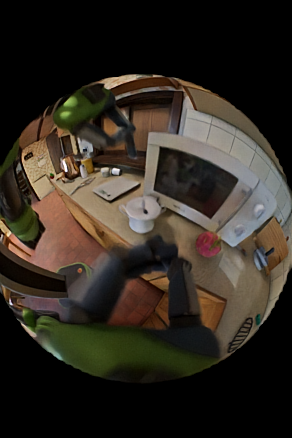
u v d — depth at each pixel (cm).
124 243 24.9
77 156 63.7
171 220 31.5
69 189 44.6
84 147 74.1
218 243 14.7
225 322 9.2
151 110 29.1
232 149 19.4
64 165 43.5
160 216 32.3
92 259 104.8
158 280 48.8
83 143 70.7
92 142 8.0
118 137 8.5
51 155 106.2
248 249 24.5
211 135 21.9
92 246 116.2
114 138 8.2
